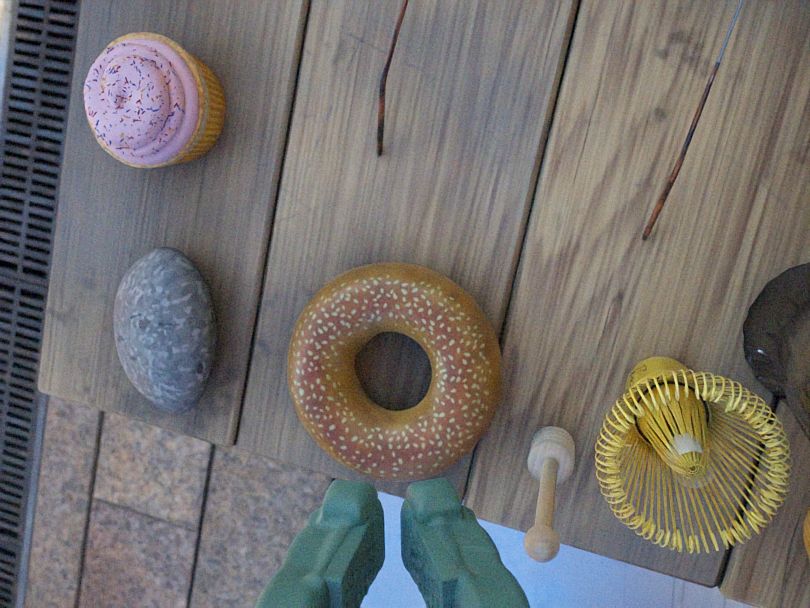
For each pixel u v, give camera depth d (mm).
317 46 359
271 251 379
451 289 335
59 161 1265
